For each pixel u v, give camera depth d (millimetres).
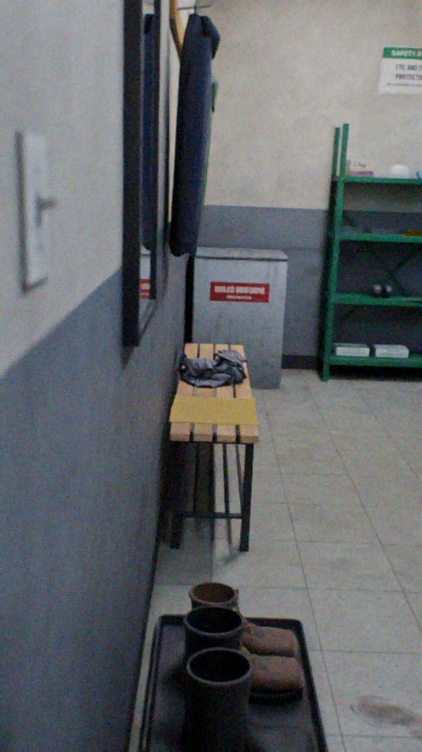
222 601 1876
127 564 1420
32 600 615
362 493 2922
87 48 780
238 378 2801
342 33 4318
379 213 4599
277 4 4277
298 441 3491
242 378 2859
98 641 1039
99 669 1061
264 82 4393
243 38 4327
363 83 4392
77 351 786
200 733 1289
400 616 2088
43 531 648
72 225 732
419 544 2518
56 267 663
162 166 1993
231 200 4581
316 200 4579
